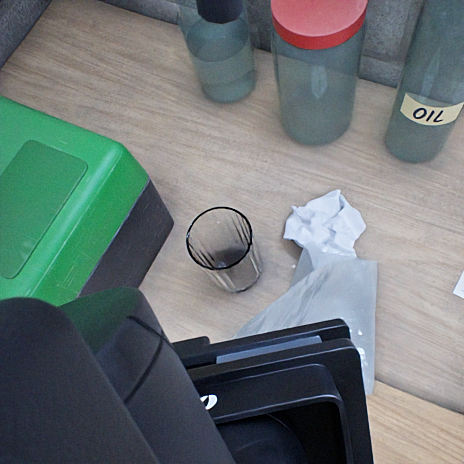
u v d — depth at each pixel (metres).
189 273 0.475
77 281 0.359
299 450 0.125
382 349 0.423
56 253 0.328
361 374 0.136
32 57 0.615
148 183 0.401
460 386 0.404
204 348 0.151
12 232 0.328
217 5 0.054
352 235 0.461
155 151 0.536
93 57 0.603
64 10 0.640
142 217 0.416
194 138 0.536
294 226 0.474
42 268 0.322
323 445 0.142
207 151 0.527
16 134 0.364
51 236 0.326
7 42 0.615
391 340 0.425
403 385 0.410
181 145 0.535
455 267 0.443
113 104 0.570
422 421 0.381
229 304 0.457
